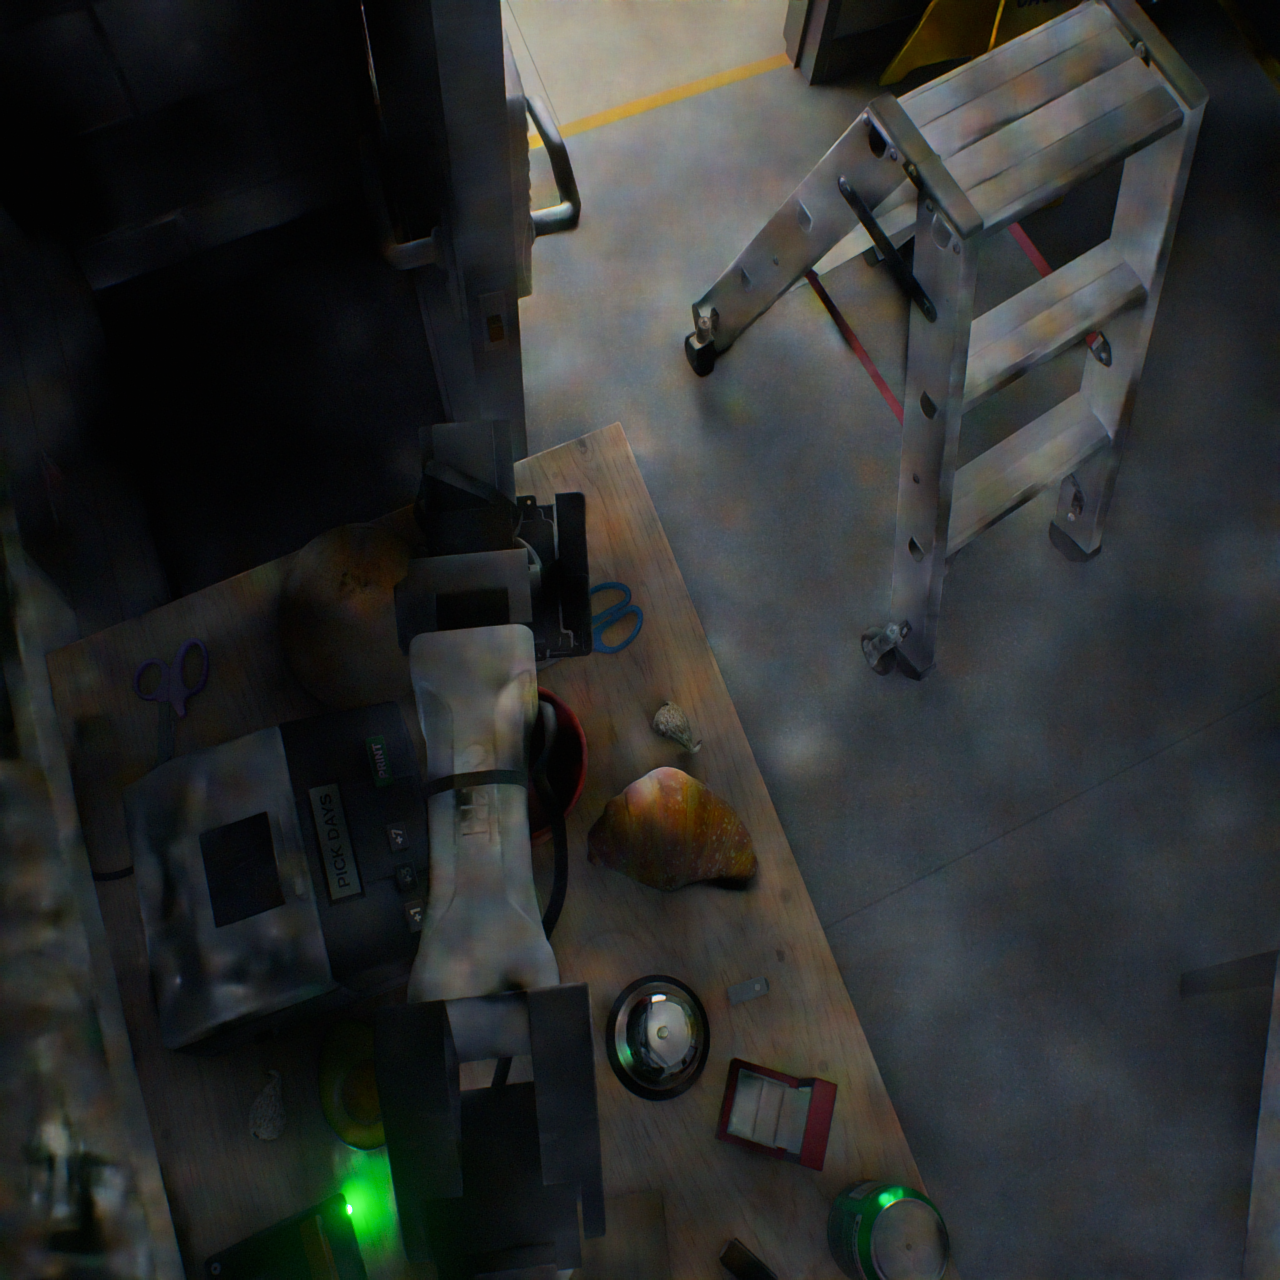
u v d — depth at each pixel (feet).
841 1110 2.847
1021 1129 5.686
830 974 2.950
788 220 5.397
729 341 6.625
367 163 3.132
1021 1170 5.625
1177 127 4.628
